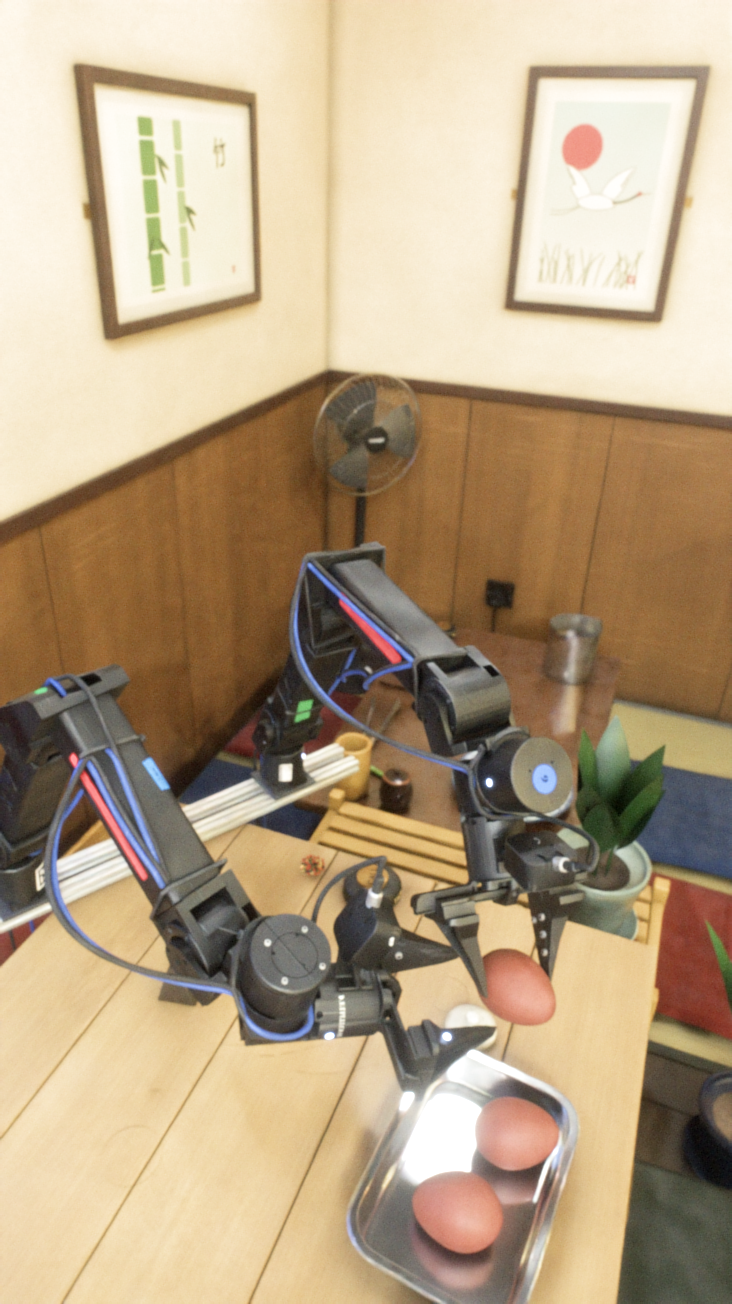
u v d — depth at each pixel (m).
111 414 1.713
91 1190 0.769
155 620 2.024
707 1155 1.461
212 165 1.840
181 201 1.763
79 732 0.711
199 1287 0.706
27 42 1.333
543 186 2.208
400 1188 0.778
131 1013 0.929
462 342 2.473
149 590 1.974
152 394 1.829
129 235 1.632
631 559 2.581
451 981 0.978
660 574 2.570
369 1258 0.695
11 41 1.305
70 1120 0.824
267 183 2.094
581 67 2.057
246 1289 0.706
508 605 2.789
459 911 0.723
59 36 1.390
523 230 2.271
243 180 1.966
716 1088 1.496
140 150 1.612
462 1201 0.715
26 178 1.387
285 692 1.095
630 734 2.634
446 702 0.748
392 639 0.817
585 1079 0.878
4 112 1.319
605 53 2.046
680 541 2.504
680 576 2.551
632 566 2.590
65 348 1.552
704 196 2.103
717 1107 1.470
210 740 2.425
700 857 2.106
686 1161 1.505
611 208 2.175
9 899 1.012
